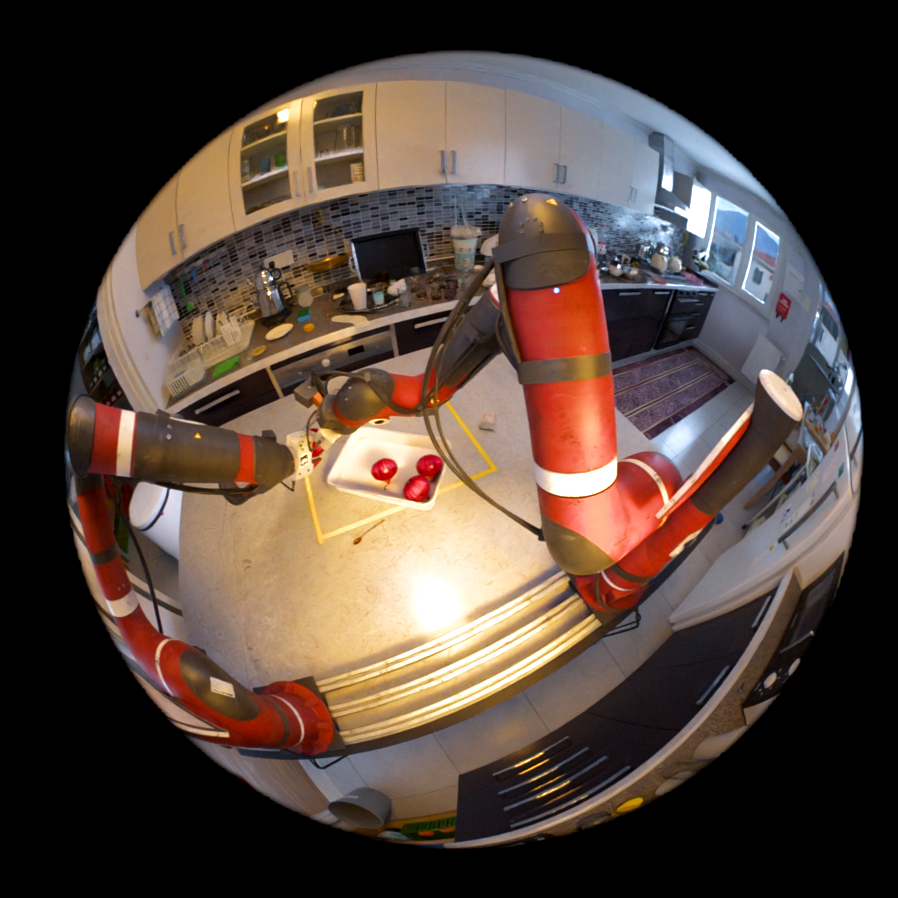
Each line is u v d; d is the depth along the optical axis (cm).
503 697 51.8
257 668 50.4
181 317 108.6
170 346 100.0
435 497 80.4
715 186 146.6
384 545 76.5
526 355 29.4
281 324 129.6
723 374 268.0
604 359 26.9
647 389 236.2
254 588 65.2
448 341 34.2
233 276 115.0
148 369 77.8
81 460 10.8
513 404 111.7
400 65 41.9
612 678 101.9
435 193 136.7
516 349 29.2
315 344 116.0
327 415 55.8
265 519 79.6
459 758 80.7
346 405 52.1
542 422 31.1
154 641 19.7
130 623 17.3
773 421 20.4
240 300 127.5
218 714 18.4
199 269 97.8
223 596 61.8
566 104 93.4
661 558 45.3
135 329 63.4
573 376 27.2
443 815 51.0
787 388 19.9
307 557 72.9
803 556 42.2
